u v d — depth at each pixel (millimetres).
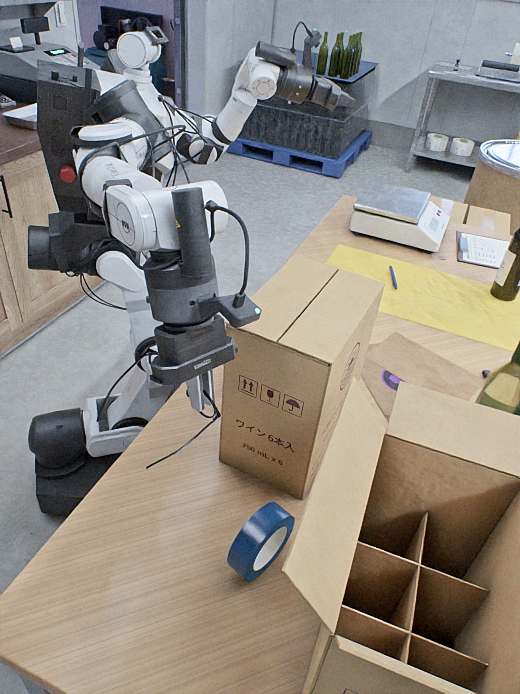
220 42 4472
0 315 2282
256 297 849
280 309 828
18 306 2355
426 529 716
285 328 789
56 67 1158
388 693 474
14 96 2482
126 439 1747
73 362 2466
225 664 717
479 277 1641
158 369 646
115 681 690
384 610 713
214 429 1051
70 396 2291
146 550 837
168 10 5649
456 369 1266
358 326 825
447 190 4664
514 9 4475
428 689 443
